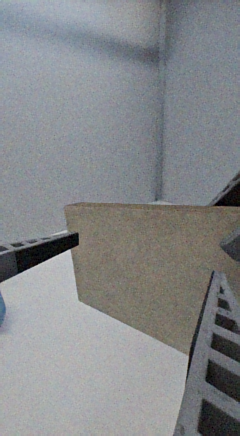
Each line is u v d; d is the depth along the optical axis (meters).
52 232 0.792
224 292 0.065
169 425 0.230
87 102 0.717
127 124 0.851
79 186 0.803
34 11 0.553
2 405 0.264
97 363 0.301
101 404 0.254
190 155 0.870
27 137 0.634
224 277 0.075
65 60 0.634
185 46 0.755
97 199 0.877
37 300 0.442
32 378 0.291
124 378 0.279
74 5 0.605
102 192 0.882
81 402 0.258
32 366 0.307
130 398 0.257
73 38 0.629
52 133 0.676
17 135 0.615
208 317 0.052
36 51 0.582
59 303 0.427
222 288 0.068
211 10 0.649
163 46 0.825
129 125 0.859
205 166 0.823
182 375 0.277
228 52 0.643
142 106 0.871
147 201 1.086
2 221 0.665
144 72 0.824
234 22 0.607
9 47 0.544
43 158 0.684
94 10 0.642
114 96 0.774
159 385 0.268
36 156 0.668
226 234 0.088
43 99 0.629
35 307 0.423
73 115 0.701
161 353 0.307
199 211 0.095
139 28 0.753
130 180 0.962
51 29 0.588
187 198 0.954
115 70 0.745
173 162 0.963
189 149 0.865
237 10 0.590
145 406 0.249
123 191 0.956
